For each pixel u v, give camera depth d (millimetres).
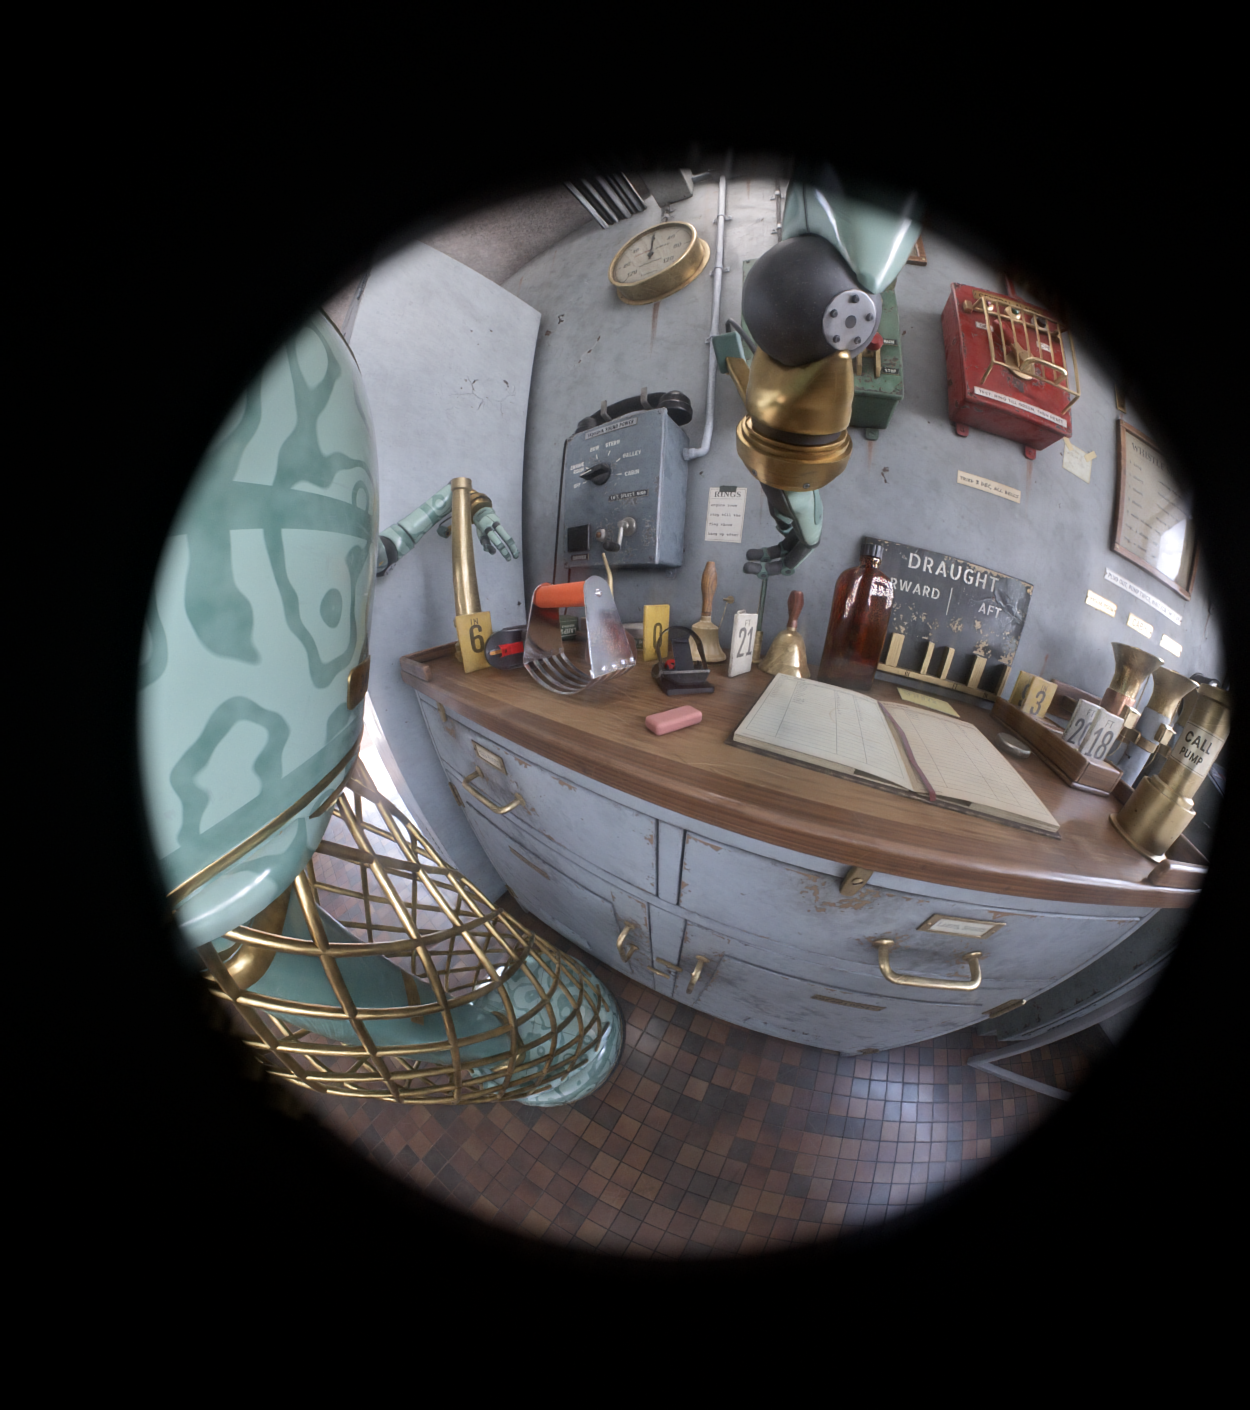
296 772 65
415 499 353
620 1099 328
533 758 273
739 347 88
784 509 143
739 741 220
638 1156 202
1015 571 268
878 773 177
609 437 363
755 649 463
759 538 454
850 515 371
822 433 85
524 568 708
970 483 250
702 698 307
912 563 347
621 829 253
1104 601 177
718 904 243
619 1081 370
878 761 192
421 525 326
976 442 210
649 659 431
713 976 336
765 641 529
